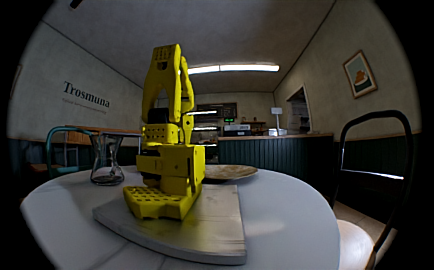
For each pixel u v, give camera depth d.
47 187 0.058
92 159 1.715
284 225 0.086
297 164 1.421
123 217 0.076
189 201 0.115
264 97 4.098
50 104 0.728
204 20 1.392
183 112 0.336
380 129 0.476
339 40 0.783
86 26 0.732
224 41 1.893
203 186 0.196
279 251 0.055
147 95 0.170
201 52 2.207
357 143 0.847
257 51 2.109
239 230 0.077
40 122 0.551
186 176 0.115
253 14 1.220
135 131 1.243
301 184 0.188
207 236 0.071
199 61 2.517
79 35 0.794
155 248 0.057
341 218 0.563
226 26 1.523
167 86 0.170
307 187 0.167
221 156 1.559
